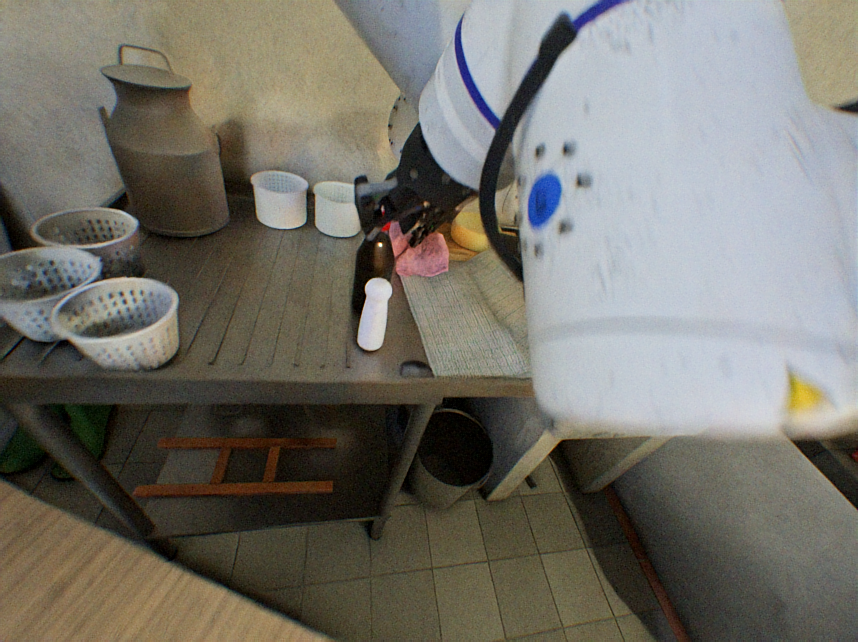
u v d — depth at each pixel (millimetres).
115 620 342
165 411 1286
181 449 1002
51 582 351
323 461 1071
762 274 86
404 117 495
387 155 882
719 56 98
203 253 684
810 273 86
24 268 476
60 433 538
